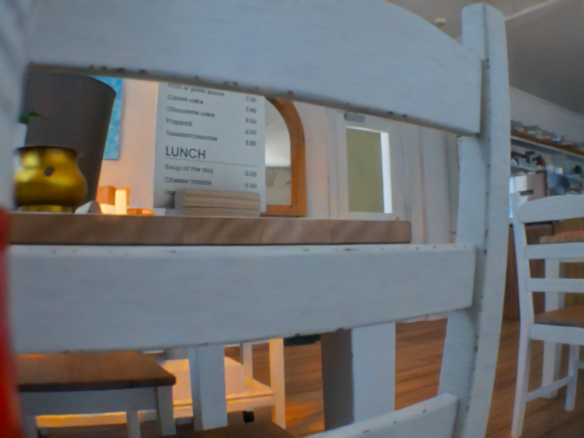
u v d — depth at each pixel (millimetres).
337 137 4414
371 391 602
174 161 534
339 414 611
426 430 324
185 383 1559
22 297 183
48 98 780
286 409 2115
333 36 258
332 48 258
